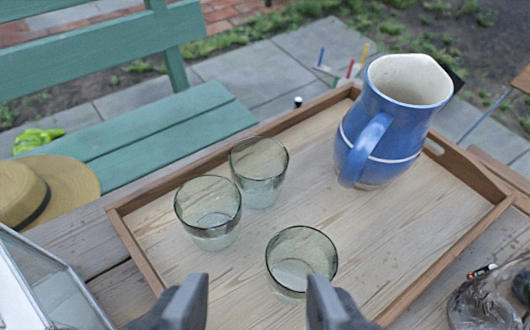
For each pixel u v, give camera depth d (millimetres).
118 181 821
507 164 1487
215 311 385
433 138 511
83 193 784
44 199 721
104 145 885
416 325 394
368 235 451
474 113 1673
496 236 469
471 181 499
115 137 903
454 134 1578
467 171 495
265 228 450
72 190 786
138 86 1668
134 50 858
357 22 2134
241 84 1715
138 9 2091
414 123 362
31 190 684
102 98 1605
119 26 805
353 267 424
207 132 930
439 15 2193
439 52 1981
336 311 96
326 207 474
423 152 542
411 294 377
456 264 441
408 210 478
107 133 910
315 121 574
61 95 1607
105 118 1529
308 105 553
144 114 959
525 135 1602
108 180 821
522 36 2133
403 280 417
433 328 393
